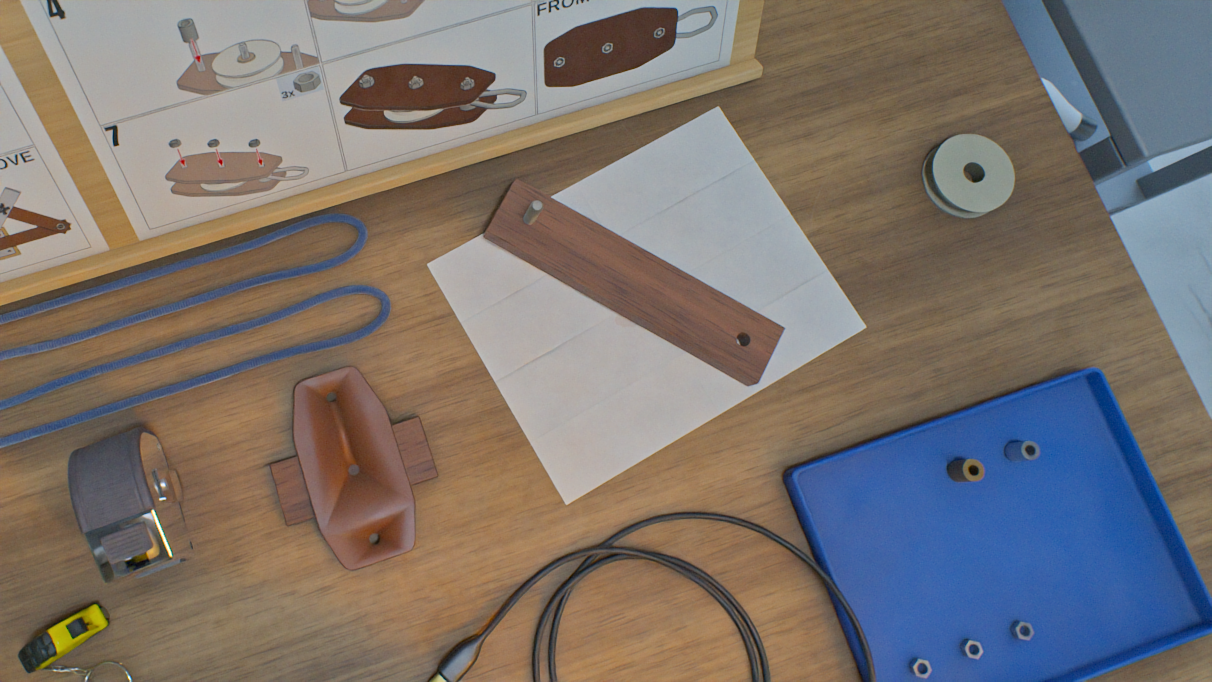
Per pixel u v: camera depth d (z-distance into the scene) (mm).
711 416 631
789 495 621
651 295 628
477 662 594
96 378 630
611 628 600
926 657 597
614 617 602
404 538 599
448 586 604
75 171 584
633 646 598
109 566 542
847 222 664
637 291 628
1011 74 692
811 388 637
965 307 652
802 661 598
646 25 627
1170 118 665
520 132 657
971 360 643
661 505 618
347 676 591
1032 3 1131
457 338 640
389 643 596
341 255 646
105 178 594
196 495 614
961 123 683
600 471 622
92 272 629
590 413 630
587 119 657
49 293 642
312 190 647
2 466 616
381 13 564
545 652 596
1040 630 602
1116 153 681
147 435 586
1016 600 606
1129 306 654
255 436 623
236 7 536
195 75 559
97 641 593
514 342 640
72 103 550
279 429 624
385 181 645
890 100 686
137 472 542
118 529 538
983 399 638
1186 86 670
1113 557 613
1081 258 661
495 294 647
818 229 662
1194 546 618
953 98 687
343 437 612
